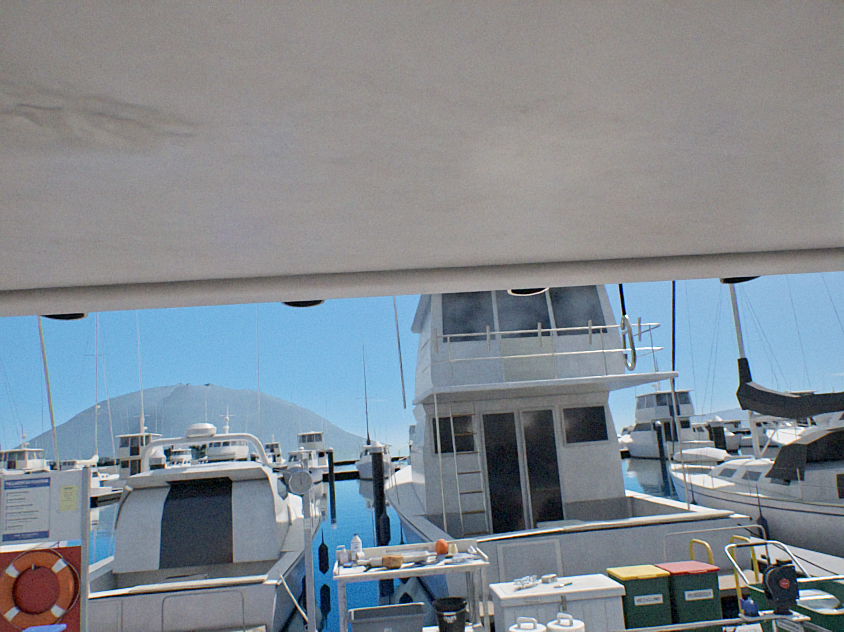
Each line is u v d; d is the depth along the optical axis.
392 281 0.572
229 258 0.502
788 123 0.341
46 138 0.298
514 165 0.369
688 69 0.282
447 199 0.413
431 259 0.546
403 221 0.448
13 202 0.368
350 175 0.366
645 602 5.758
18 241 0.431
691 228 0.513
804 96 0.314
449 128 0.319
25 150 0.310
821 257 0.605
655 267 0.592
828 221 0.521
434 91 0.284
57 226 0.410
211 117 0.292
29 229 0.411
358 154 0.340
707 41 0.262
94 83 0.260
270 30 0.235
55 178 0.342
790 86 0.303
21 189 0.352
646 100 0.306
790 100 0.316
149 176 0.348
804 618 3.613
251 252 0.491
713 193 0.438
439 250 0.522
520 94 0.292
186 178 0.354
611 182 0.405
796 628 4.577
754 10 0.245
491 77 0.277
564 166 0.375
